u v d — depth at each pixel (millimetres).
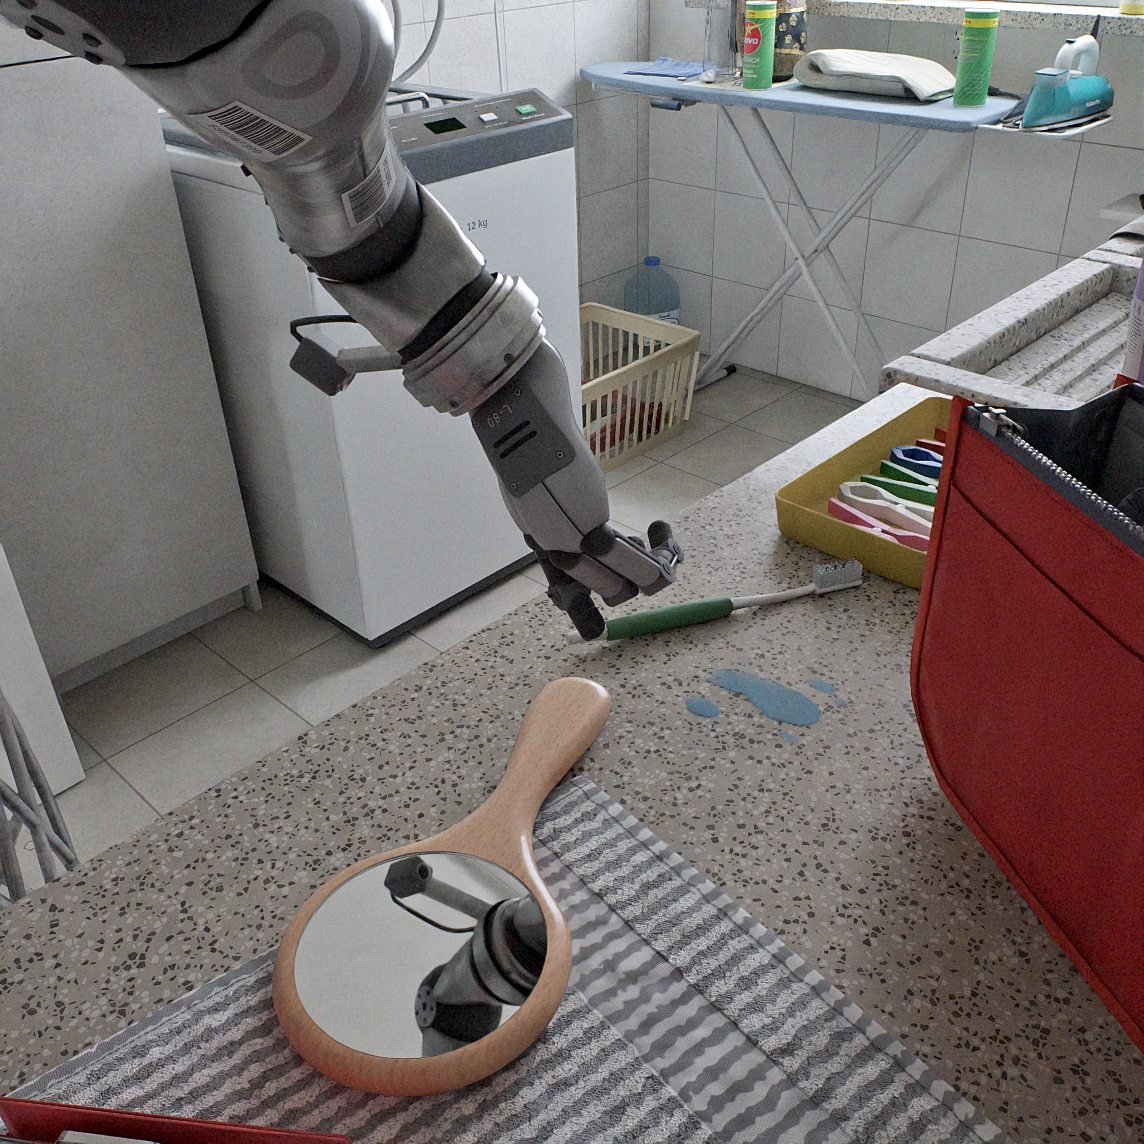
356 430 1887
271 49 242
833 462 756
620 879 478
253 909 475
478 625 2216
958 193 2630
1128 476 473
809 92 2435
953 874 479
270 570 2285
